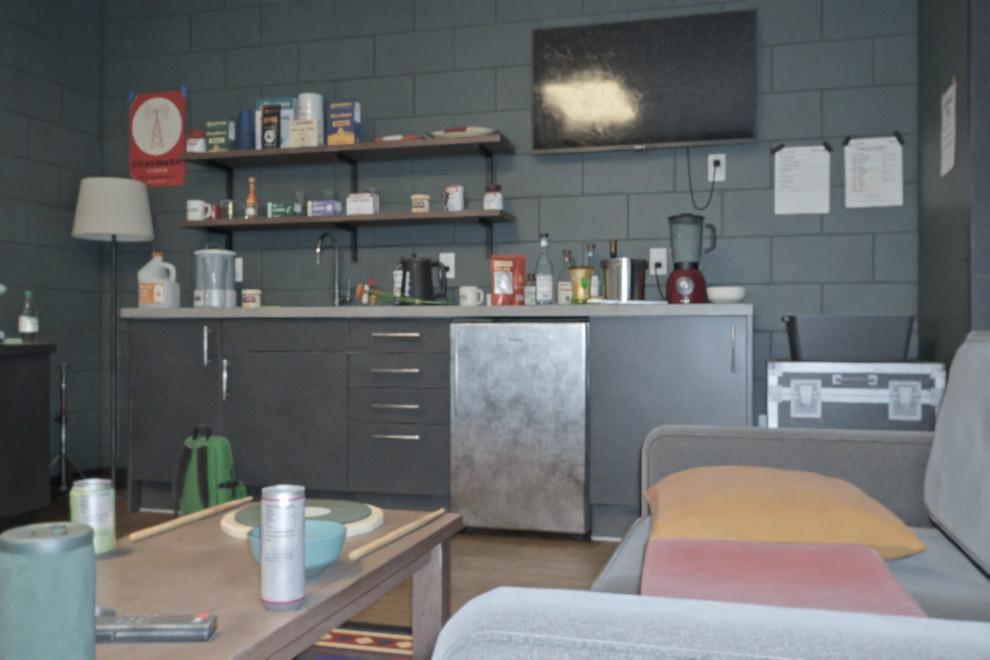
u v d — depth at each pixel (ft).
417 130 13.987
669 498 4.869
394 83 14.092
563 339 11.279
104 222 14.106
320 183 14.428
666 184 12.963
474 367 11.590
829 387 10.248
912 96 12.093
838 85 12.344
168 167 15.162
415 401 11.945
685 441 6.293
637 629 2.063
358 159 14.108
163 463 12.977
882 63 12.195
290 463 12.434
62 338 14.664
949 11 10.121
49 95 14.389
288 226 14.115
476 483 11.578
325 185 14.404
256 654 3.502
